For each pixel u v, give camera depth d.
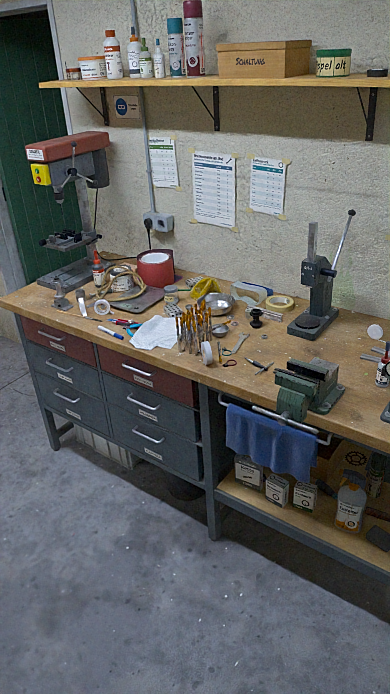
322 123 1.722
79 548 2.178
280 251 2.057
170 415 1.936
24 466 2.625
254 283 2.205
